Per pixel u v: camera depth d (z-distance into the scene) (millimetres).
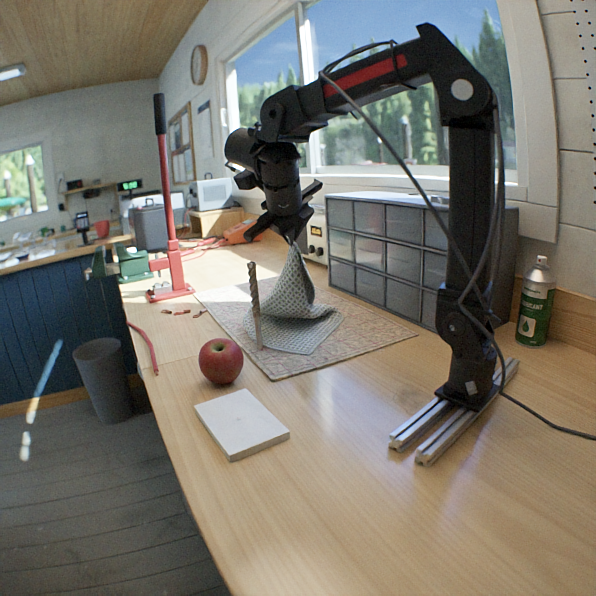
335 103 420
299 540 297
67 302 1910
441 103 342
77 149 3320
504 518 277
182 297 992
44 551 999
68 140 3240
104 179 3563
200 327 791
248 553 284
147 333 777
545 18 417
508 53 528
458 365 431
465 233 378
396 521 305
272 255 1377
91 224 3356
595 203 464
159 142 890
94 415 1935
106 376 1762
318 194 1272
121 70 2919
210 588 960
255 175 543
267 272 1162
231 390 555
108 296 2020
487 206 355
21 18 1284
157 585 952
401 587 233
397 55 350
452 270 402
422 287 688
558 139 510
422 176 954
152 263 967
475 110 311
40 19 1401
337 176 1149
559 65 443
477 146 338
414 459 385
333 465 392
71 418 1894
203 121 2261
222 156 2076
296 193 561
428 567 247
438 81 322
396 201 696
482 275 382
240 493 359
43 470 1454
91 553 1044
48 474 1433
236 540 299
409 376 552
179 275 1012
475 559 242
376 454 402
